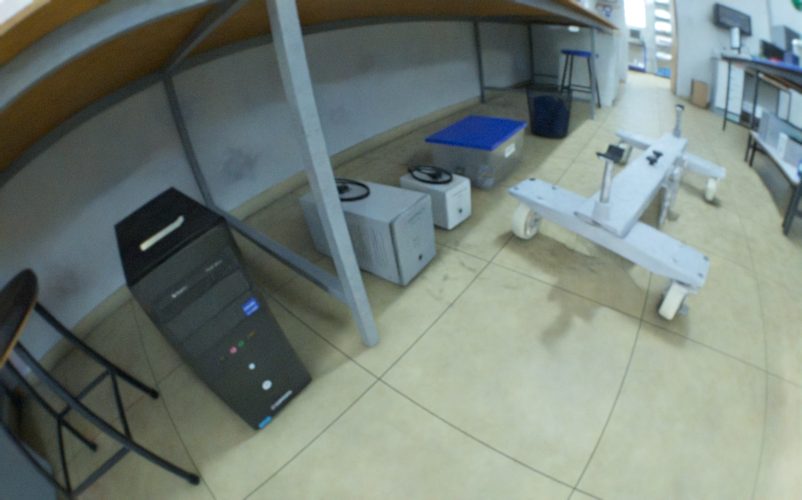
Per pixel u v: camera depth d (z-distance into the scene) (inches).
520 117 81.39
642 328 24.84
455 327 29.35
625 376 21.64
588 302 28.82
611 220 25.75
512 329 28.09
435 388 24.62
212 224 16.40
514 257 35.87
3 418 13.01
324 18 43.16
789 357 14.63
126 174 34.61
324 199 19.88
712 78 96.07
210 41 29.66
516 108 90.15
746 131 78.49
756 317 20.48
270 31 40.97
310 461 20.36
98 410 22.68
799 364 13.15
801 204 33.36
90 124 27.07
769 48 25.83
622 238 26.53
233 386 19.47
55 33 4.59
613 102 97.53
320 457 20.63
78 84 14.04
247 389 20.53
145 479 17.30
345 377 26.47
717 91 89.94
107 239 34.61
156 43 17.94
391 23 60.12
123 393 25.11
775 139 34.53
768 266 24.95
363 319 26.54
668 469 14.11
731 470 10.97
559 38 89.98
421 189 41.41
